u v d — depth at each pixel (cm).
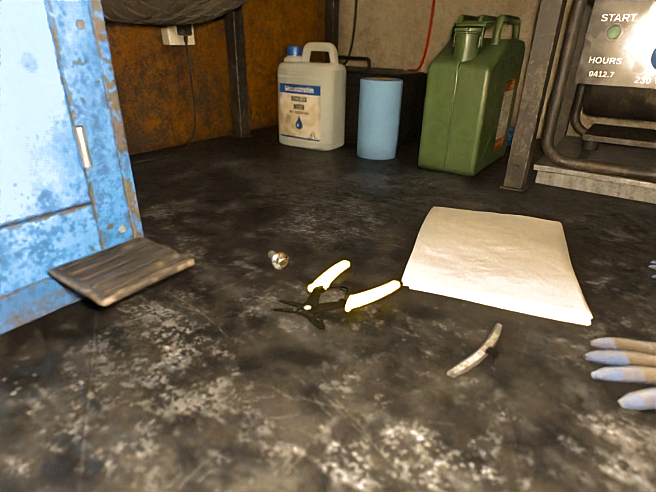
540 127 147.1
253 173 103.6
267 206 83.7
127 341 46.2
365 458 33.9
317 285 55.6
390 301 54.3
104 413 37.4
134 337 46.8
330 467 33.2
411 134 138.1
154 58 115.1
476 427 36.9
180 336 47.1
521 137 91.6
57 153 42.2
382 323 50.1
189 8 60.3
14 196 40.2
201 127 133.4
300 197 88.8
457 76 97.3
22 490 31.0
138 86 113.5
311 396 39.7
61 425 36.2
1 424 36.1
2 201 39.5
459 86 97.8
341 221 77.7
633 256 67.4
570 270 59.7
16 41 37.2
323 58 173.0
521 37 142.2
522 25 140.9
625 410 39.0
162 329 48.2
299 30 157.5
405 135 134.7
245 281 58.0
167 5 58.3
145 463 33.1
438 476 32.7
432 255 63.3
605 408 39.1
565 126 129.8
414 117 136.6
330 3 158.4
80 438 35.0
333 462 33.6
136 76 112.3
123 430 35.8
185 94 125.7
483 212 78.9
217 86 134.2
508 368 43.7
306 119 123.1
